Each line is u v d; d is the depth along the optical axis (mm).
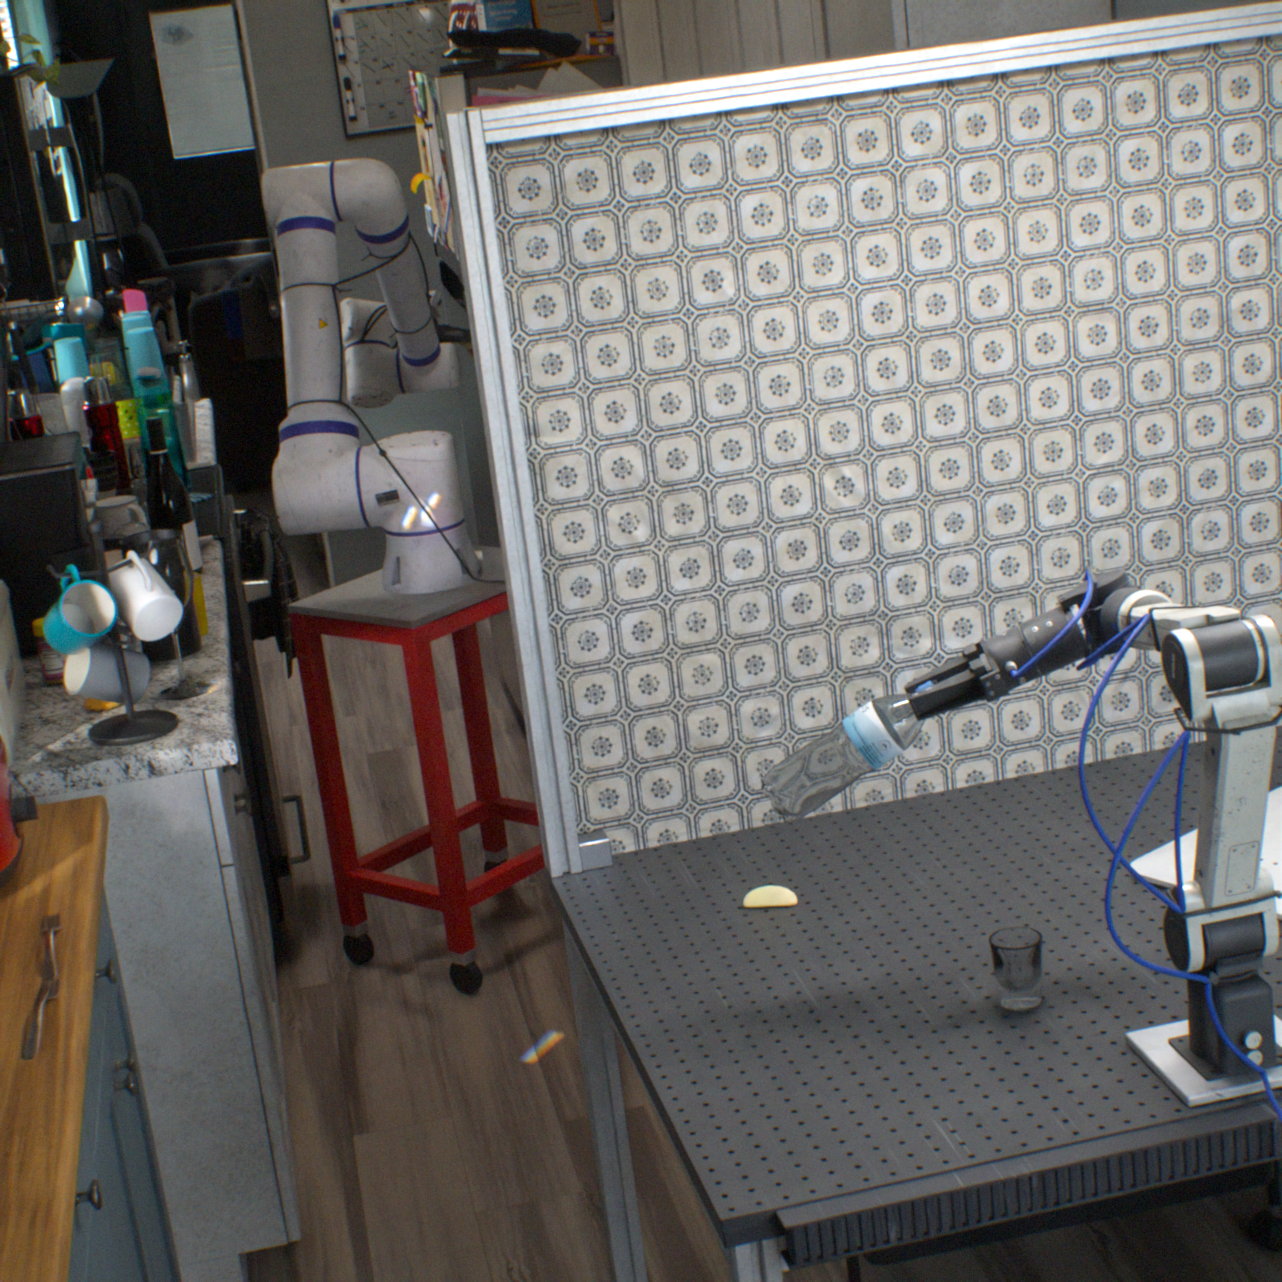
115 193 11275
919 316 2910
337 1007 4698
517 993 4660
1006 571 3021
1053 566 3033
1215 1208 3619
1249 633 2134
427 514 4560
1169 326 2983
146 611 3430
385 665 6937
